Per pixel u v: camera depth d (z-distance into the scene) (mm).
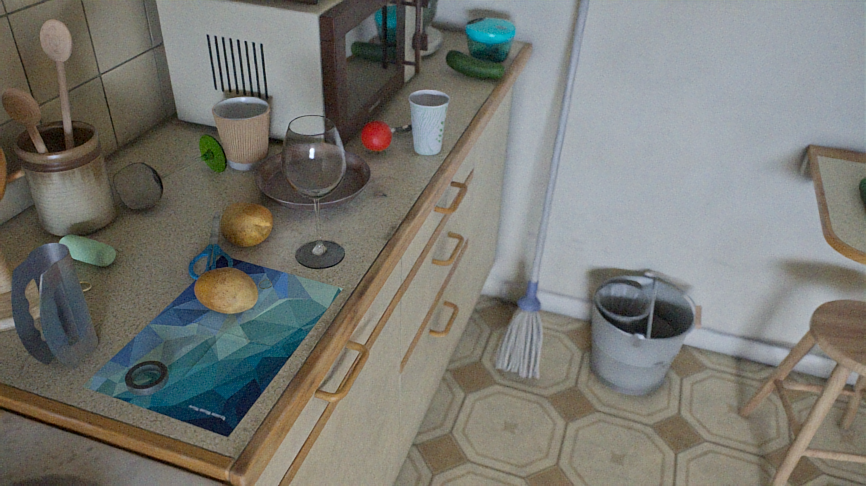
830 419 2077
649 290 2202
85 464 811
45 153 1054
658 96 1923
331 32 1246
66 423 849
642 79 1913
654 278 2232
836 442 2009
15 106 989
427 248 1491
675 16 1801
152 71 1424
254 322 991
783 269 2074
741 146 1922
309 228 1185
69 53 1100
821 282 2057
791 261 2053
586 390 2136
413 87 1679
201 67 1378
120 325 978
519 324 2099
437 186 1315
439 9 1993
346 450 1261
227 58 1347
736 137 1914
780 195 1960
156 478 798
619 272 2263
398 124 1516
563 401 2097
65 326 941
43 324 839
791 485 1886
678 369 2222
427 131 1371
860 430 2048
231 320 993
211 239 1144
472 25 1799
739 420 2062
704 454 1958
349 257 1122
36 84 1166
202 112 1437
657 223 2127
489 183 2003
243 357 935
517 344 2103
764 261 2080
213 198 1251
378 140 1358
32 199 1207
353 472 1332
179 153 1380
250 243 1113
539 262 2031
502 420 2031
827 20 1697
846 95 1771
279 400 877
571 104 2015
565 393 2123
